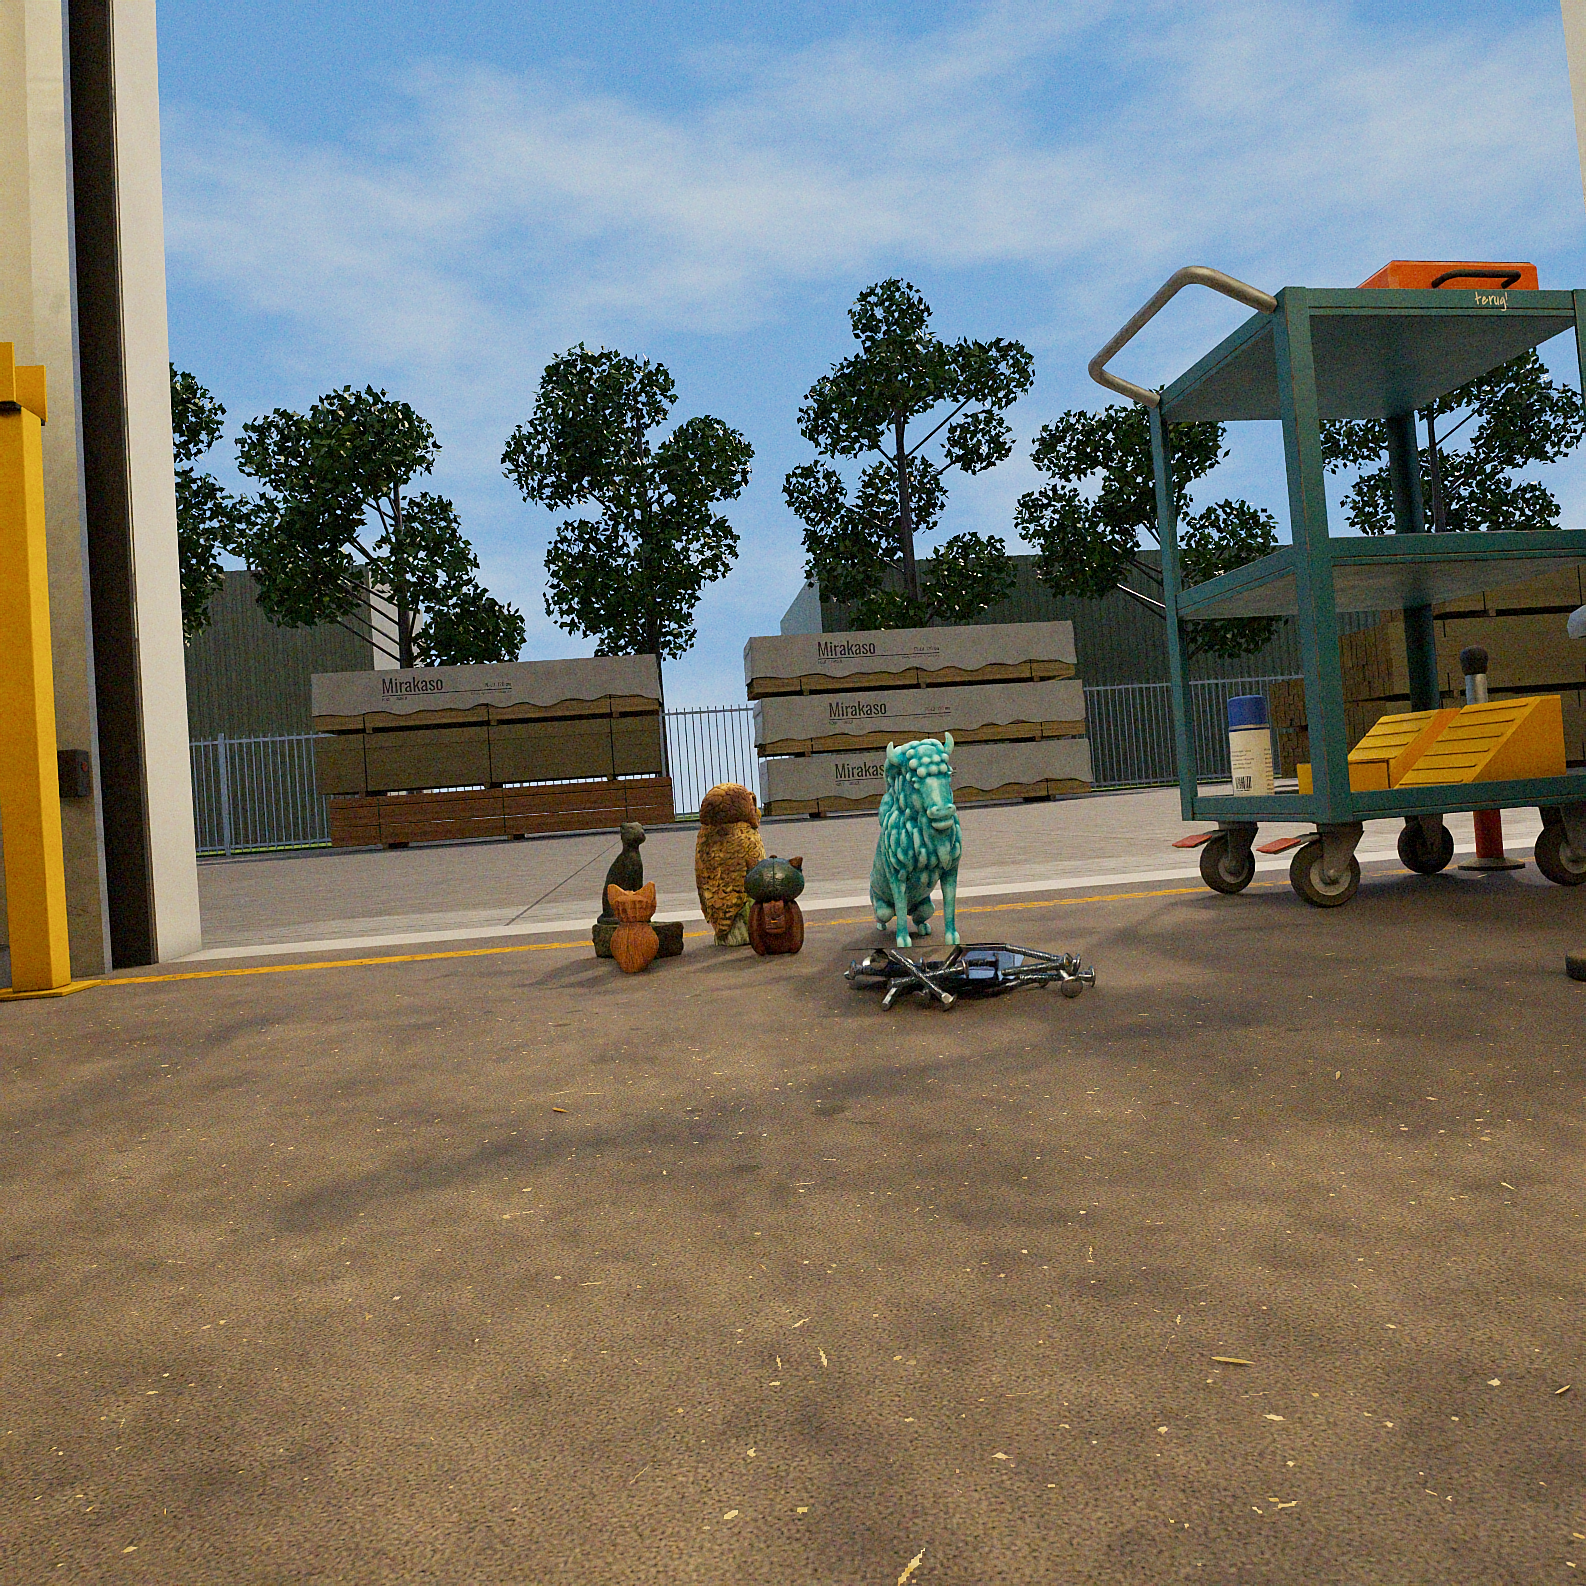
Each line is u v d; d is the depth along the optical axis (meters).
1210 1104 0.696
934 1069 0.838
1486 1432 0.333
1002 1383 0.386
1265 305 1.566
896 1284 0.472
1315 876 1.603
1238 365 1.727
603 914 1.656
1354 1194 0.531
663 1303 0.470
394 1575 0.305
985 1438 0.353
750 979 1.340
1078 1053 0.854
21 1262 0.561
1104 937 1.476
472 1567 0.307
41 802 1.649
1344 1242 0.478
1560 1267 0.436
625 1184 0.626
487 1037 1.089
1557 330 1.656
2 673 1.645
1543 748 1.613
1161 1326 0.418
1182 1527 0.302
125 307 2.031
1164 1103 0.706
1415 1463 0.321
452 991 1.411
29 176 1.893
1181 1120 0.668
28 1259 0.565
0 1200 0.666
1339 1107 0.668
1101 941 1.442
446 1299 0.488
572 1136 0.729
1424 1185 0.534
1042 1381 0.385
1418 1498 0.305
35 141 1.895
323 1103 0.863
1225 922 1.533
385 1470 0.357
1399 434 2.046
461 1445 0.370
